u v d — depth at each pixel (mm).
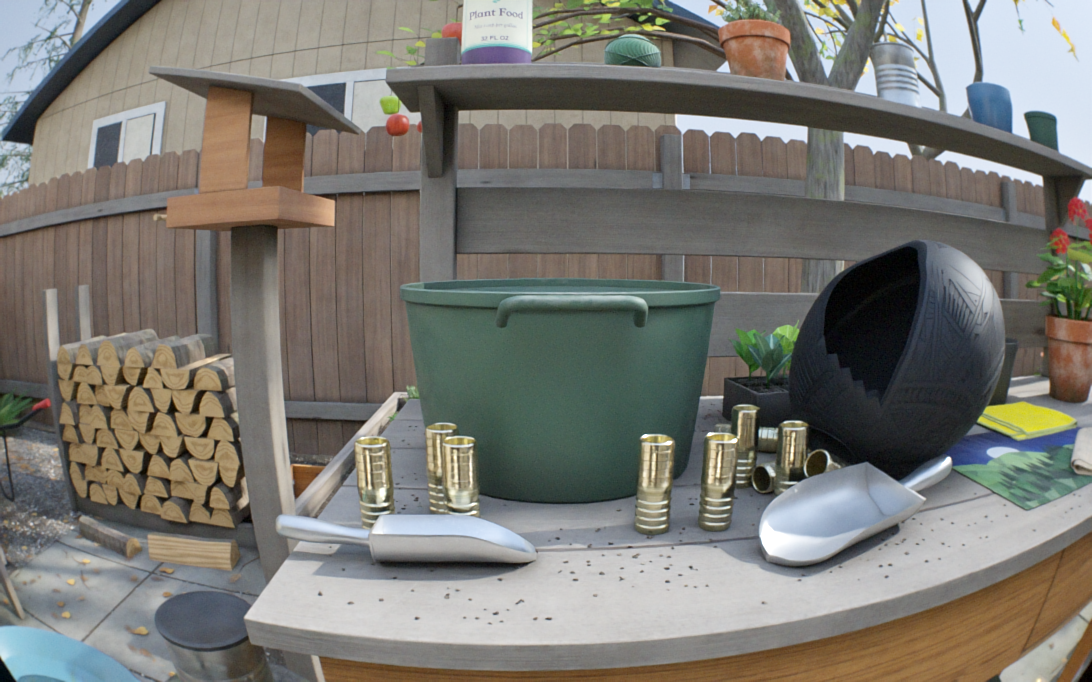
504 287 750
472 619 329
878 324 654
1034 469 466
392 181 3046
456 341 506
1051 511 363
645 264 3171
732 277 3192
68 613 1268
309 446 3212
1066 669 534
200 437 2054
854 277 622
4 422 2708
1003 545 337
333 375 3179
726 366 3240
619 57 731
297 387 3177
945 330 433
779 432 473
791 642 312
